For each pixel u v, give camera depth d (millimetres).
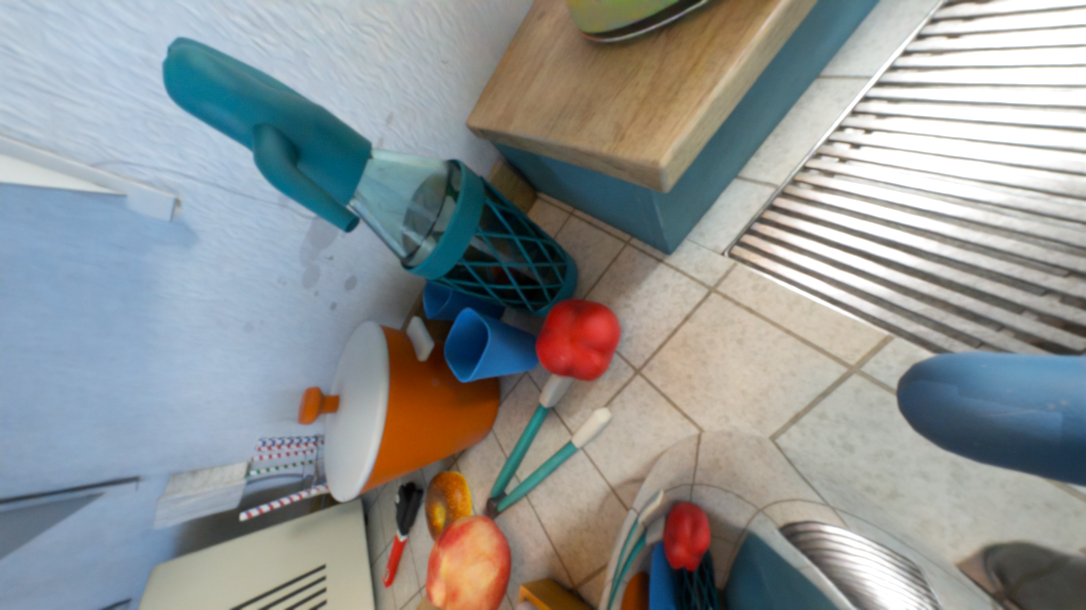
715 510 70
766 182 182
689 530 67
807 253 178
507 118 193
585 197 232
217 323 229
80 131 131
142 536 311
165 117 147
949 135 129
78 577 289
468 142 268
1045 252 103
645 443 197
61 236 148
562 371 191
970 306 114
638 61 120
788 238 167
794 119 178
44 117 122
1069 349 96
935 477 109
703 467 98
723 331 180
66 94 123
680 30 108
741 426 161
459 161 155
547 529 231
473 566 202
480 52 224
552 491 237
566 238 299
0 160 114
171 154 157
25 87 115
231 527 404
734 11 93
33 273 148
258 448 249
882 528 59
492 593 196
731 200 195
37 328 162
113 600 344
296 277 248
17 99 115
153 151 151
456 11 197
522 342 244
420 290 351
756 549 54
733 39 91
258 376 283
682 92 101
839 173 157
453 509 282
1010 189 126
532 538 239
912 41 152
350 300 298
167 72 75
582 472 223
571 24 167
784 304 161
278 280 240
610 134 121
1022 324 103
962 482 104
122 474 253
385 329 228
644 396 205
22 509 207
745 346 170
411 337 240
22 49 109
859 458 126
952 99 130
